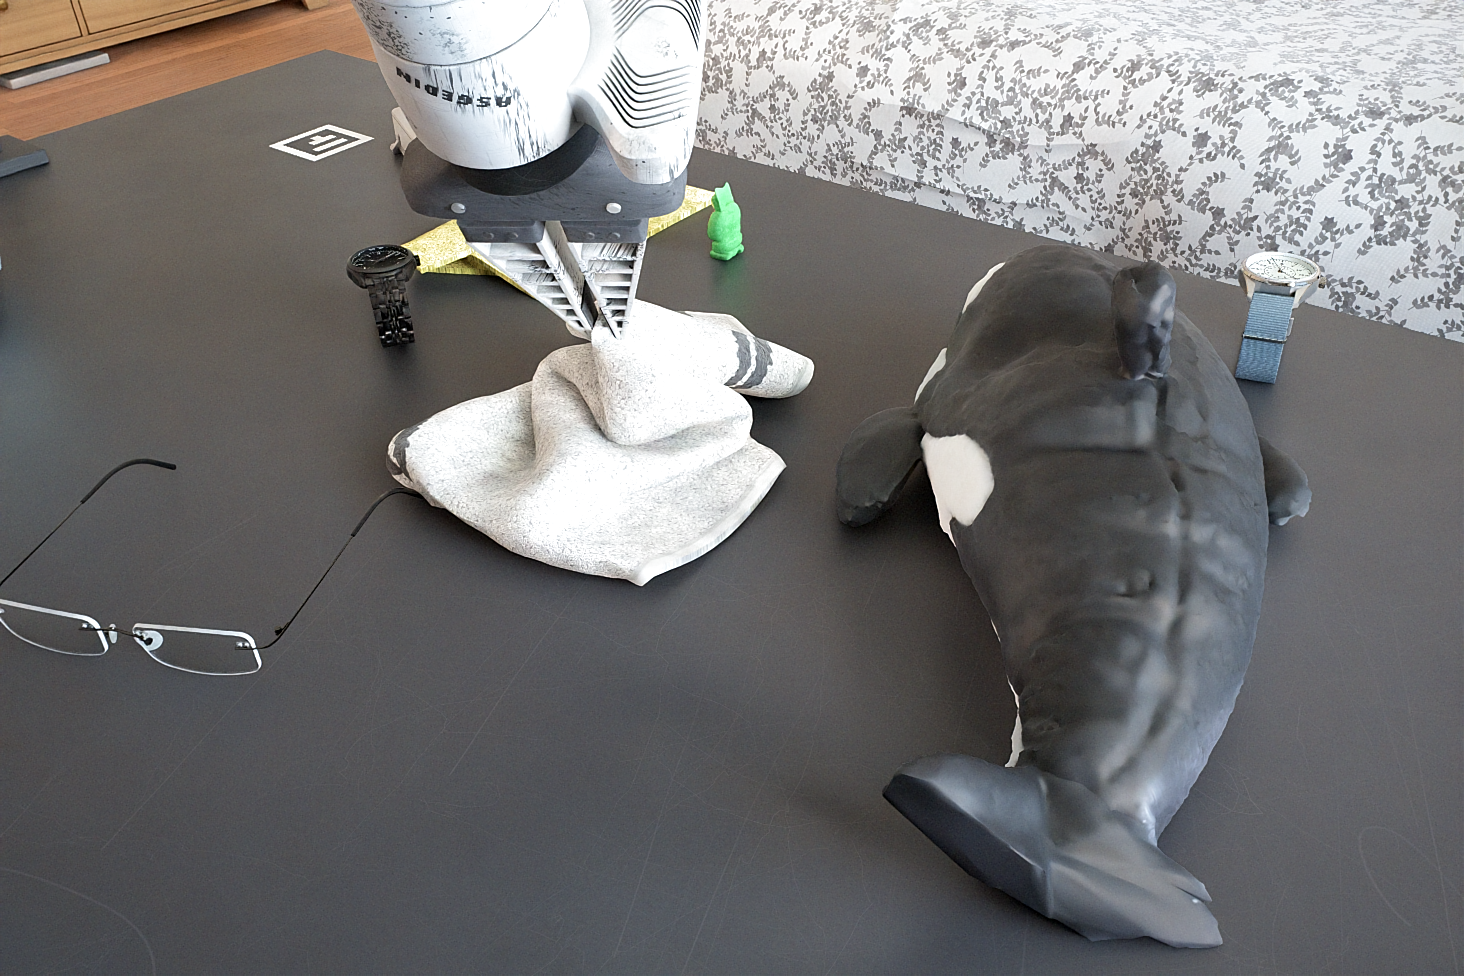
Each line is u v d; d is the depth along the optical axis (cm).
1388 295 98.3
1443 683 52.7
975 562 53.8
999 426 55.7
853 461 62.8
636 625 57.5
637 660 55.7
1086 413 53.9
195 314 84.1
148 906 46.3
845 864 46.5
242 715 53.9
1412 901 44.4
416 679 55.3
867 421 65.2
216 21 427.8
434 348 79.1
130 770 51.7
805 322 80.0
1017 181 115.9
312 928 45.2
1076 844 43.1
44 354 80.4
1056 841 43.2
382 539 63.5
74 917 46.1
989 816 41.7
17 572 62.5
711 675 54.7
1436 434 67.2
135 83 377.0
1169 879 43.2
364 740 52.5
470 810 49.2
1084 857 43.1
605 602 58.9
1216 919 44.1
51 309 85.4
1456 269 95.2
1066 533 49.7
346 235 93.4
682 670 55.0
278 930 45.2
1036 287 63.1
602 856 47.2
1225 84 104.6
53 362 79.5
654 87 45.0
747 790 49.5
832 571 60.0
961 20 119.2
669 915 45.0
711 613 58.0
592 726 52.6
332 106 116.6
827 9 126.3
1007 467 54.0
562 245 59.0
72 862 48.1
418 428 66.4
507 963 43.8
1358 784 48.6
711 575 60.2
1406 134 97.4
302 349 79.7
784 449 68.5
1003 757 50.3
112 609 59.9
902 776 41.2
